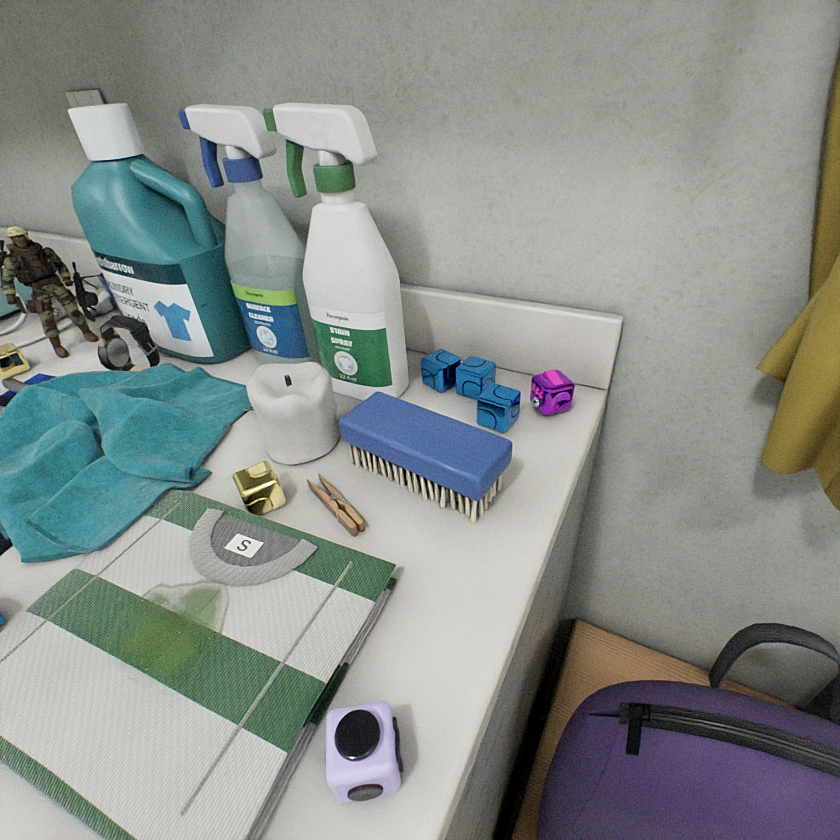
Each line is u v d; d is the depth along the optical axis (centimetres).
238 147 44.4
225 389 54.7
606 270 44.8
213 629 29.7
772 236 37.6
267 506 39.0
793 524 50.7
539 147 41.6
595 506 62.1
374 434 39.0
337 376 50.9
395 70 43.4
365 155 37.7
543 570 36.3
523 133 41.5
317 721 26.7
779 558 53.8
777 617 58.6
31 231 85.8
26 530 38.1
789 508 49.8
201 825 22.1
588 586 71.8
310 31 44.9
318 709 27.1
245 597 31.3
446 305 53.0
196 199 50.8
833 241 35.0
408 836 22.8
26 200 82.4
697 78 34.4
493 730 32.6
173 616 30.6
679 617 66.5
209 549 34.3
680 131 36.5
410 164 47.7
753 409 45.8
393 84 44.1
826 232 34.9
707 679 68.5
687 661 71.0
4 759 25.3
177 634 29.3
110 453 42.7
